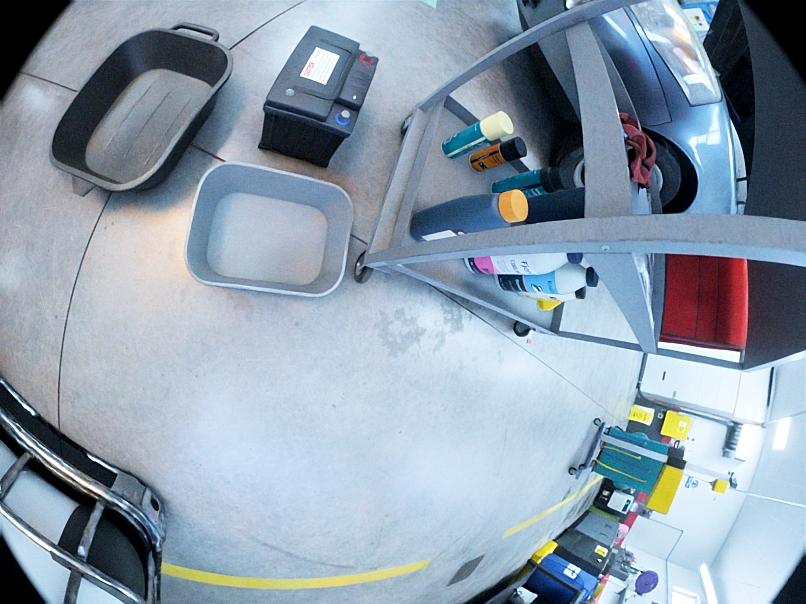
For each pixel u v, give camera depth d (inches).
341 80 13.52
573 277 18.76
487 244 9.90
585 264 55.80
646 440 72.39
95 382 11.15
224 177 14.34
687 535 82.86
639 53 11.68
